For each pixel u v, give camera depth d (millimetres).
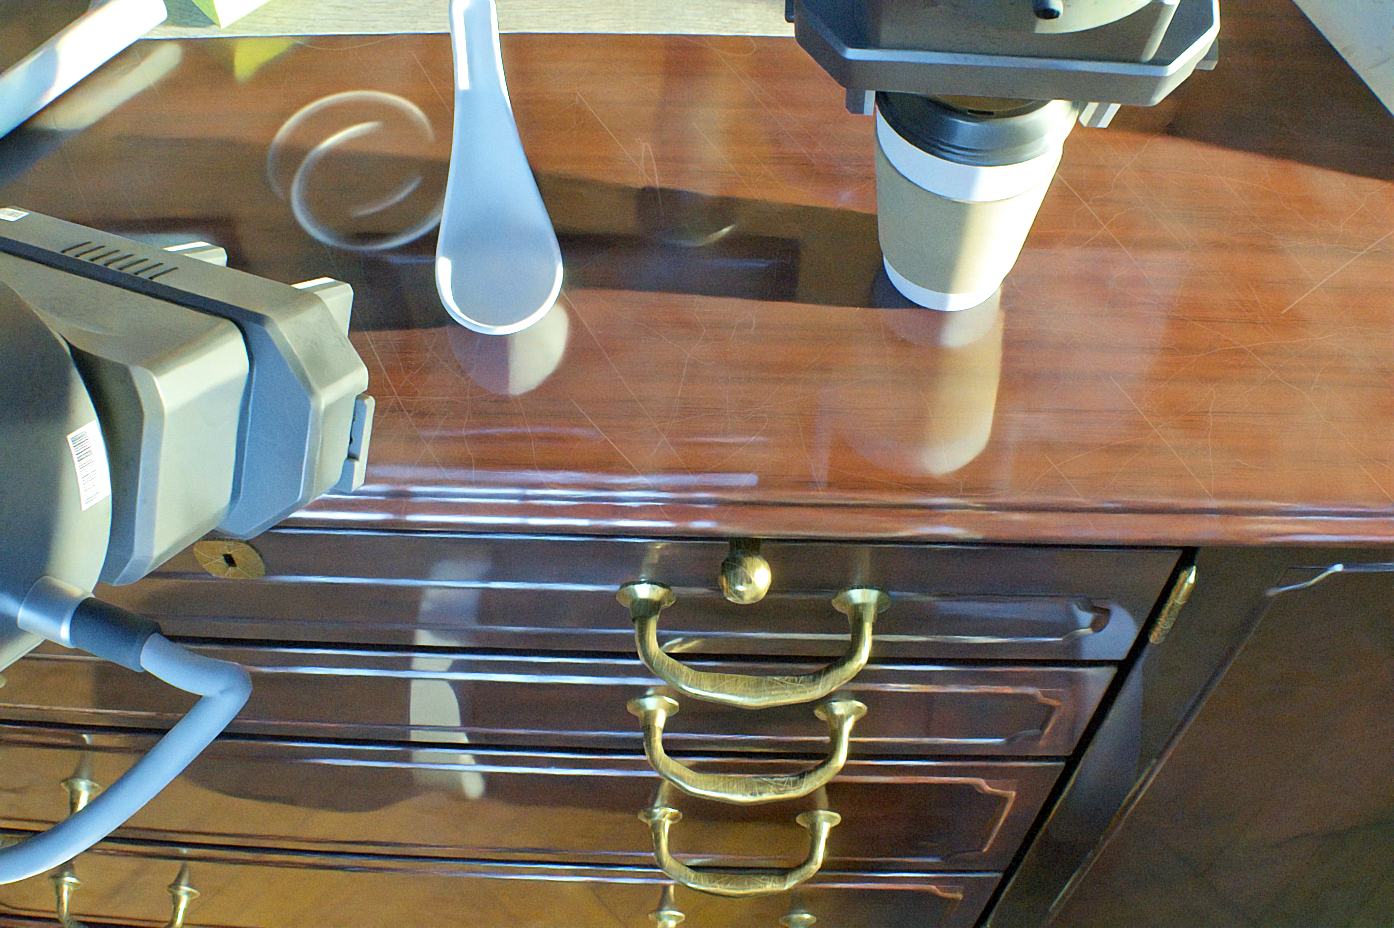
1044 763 799
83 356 317
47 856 291
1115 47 428
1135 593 636
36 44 663
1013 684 715
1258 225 606
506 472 551
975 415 561
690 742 782
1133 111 636
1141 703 731
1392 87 278
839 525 550
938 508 549
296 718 773
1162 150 626
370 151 626
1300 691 717
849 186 615
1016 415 561
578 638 684
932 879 967
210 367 336
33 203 616
